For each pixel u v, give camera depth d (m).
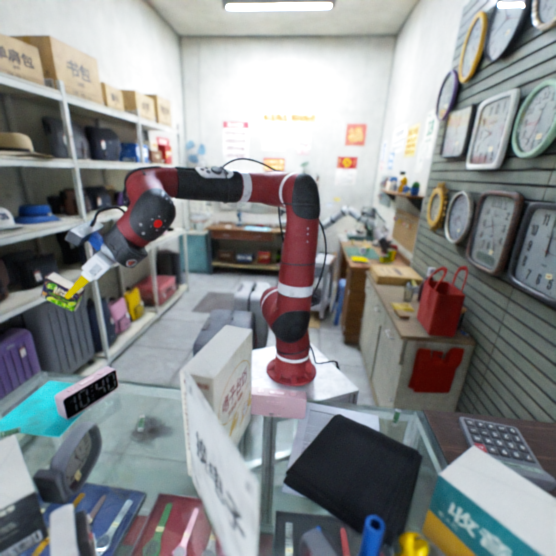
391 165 4.003
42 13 2.283
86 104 2.199
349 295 3.077
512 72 1.568
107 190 2.895
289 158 4.913
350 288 3.051
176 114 4.605
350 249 3.620
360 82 4.463
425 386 1.751
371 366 2.529
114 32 3.094
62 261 2.589
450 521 0.555
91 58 2.278
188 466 0.694
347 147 4.768
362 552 0.512
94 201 2.601
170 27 4.231
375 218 3.593
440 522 0.572
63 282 0.803
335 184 4.967
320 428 0.849
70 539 0.495
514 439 0.814
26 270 1.966
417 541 0.466
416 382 1.748
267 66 4.521
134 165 2.851
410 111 3.384
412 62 3.452
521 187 1.433
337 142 4.760
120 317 3.056
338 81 4.488
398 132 3.796
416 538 0.465
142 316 3.446
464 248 1.900
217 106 4.772
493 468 0.572
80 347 2.416
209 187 0.882
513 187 1.489
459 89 2.130
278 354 1.281
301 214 0.876
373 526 0.509
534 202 1.275
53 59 1.973
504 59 1.644
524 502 0.514
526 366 1.319
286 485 0.690
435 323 1.708
